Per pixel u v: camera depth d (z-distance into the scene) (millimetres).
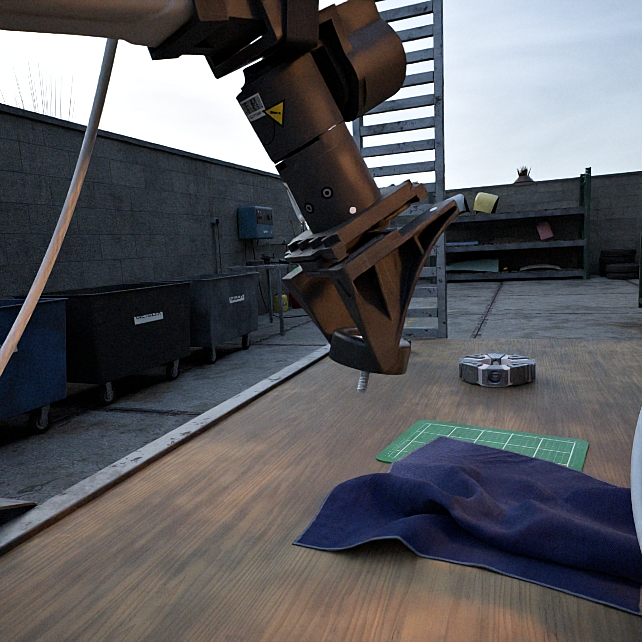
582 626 496
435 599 540
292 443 985
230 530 692
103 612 551
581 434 956
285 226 8075
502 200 11349
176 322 3692
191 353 4768
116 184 4752
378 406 1179
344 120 393
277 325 6219
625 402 1121
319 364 1632
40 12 263
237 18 302
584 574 566
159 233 5297
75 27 282
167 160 5425
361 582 572
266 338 5347
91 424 2887
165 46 322
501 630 495
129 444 2544
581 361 1492
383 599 544
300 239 392
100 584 598
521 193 11202
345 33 357
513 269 11095
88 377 3144
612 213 10688
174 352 3695
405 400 1212
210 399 3236
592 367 1420
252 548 648
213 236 6208
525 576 567
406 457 881
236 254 6700
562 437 939
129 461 914
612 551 549
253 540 665
